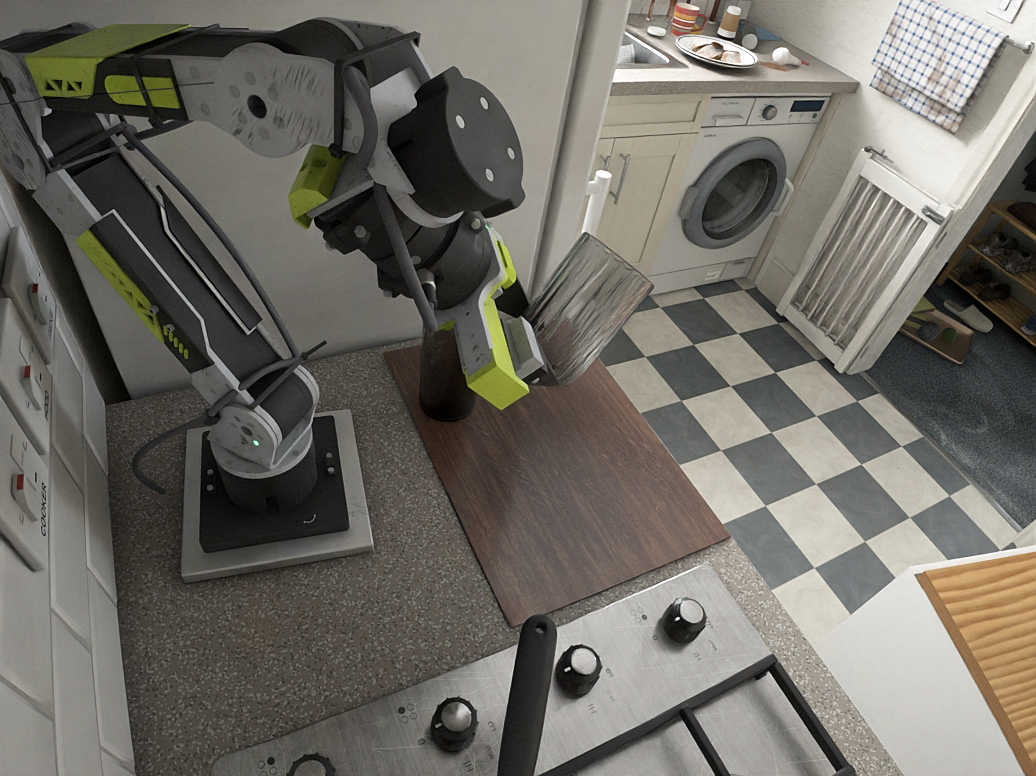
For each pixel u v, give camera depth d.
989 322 2.696
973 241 2.784
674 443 2.004
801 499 1.911
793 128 2.161
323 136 0.298
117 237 0.433
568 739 0.522
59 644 0.389
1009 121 1.630
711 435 2.049
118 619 0.543
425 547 0.639
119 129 0.436
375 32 0.321
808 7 2.126
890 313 2.141
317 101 0.286
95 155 0.427
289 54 0.278
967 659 0.769
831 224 2.196
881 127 2.007
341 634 0.566
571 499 0.699
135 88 0.322
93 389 0.660
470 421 0.758
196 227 0.617
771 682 0.577
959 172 1.799
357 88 0.268
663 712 0.517
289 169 0.617
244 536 0.586
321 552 0.602
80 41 0.351
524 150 0.721
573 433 0.766
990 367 2.537
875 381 2.358
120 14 0.459
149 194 0.461
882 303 2.085
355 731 0.505
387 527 0.648
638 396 2.130
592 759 0.484
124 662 0.519
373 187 0.308
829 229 2.211
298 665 0.541
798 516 1.864
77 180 0.419
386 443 0.723
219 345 0.493
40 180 0.410
